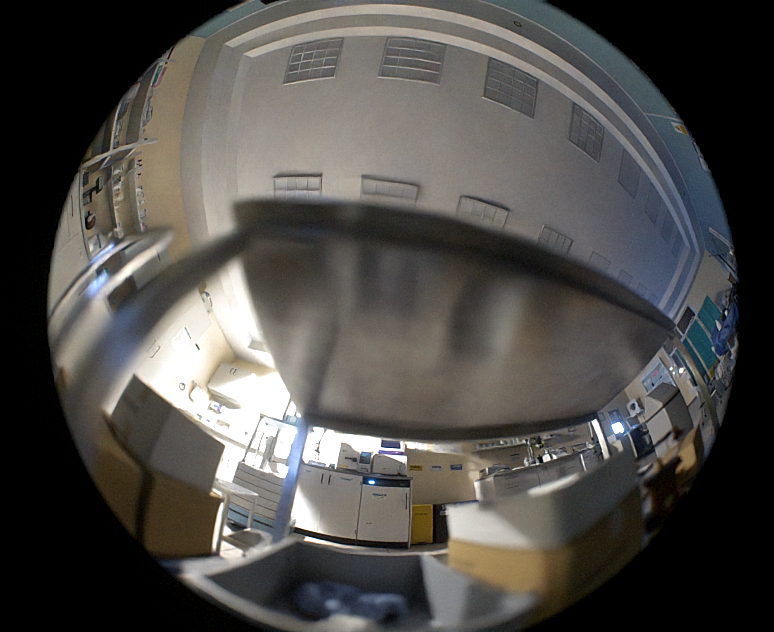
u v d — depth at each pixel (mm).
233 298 2547
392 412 612
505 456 2572
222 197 1691
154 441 182
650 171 805
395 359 442
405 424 674
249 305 2701
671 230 1209
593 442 2360
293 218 264
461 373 466
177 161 1077
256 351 3073
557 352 416
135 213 749
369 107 1357
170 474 185
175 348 1417
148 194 874
